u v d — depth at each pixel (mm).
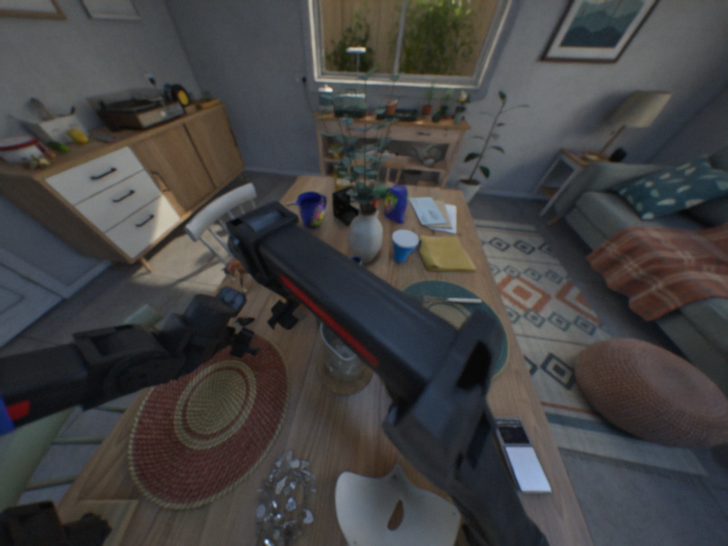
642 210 1487
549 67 1721
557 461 393
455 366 116
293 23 1793
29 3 1173
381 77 2043
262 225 219
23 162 1103
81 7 1370
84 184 1196
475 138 2166
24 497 859
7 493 347
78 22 1366
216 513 344
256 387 463
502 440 397
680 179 1435
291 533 332
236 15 1818
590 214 1690
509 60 1731
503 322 582
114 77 1578
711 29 1461
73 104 1395
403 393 140
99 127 1515
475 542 244
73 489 360
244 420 422
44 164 1094
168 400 443
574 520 345
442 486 139
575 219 1844
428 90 1899
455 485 174
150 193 1545
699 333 1081
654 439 898
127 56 1636
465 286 664
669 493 892
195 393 454
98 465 380
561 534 335
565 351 1285
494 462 182
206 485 362
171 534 329
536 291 1585
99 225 1286
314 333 553
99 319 1388
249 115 2383
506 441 396
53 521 260
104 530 314
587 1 1459
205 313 294
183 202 1847
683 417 831
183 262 1739
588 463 950
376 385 473
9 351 1243
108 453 391
